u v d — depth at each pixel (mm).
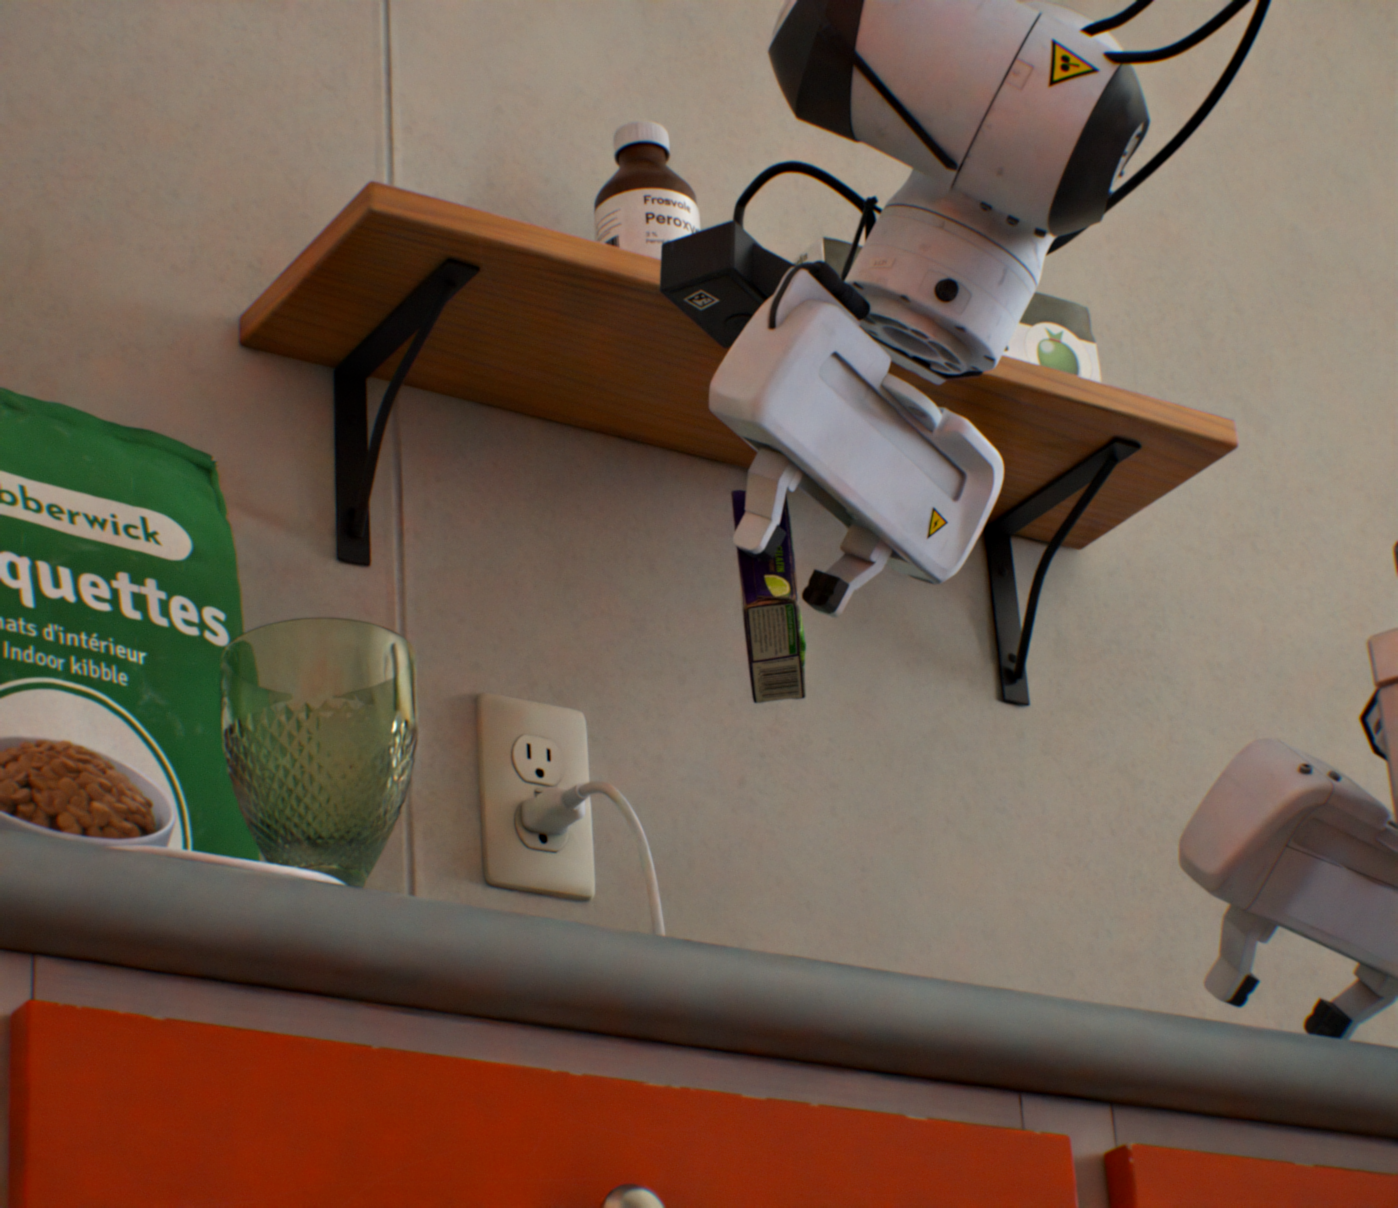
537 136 2058
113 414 1805
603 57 2117
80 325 1816
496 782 1841
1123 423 2018
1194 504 2256
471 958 1246
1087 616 2156
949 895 1997
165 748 1532
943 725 2049
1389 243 2496
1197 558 2236
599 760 1893
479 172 2020
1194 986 2078
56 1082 1144
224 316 1872
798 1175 1301
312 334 1861
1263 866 1547
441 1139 1220
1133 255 2325
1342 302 2435
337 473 1867
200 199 1895
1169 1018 1433
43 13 1886
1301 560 2295
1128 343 2285
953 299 1662
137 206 1869
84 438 1609
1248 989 1590
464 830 1823
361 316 1847
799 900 1932
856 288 1691
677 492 2005
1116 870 2081
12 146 1838
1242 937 1576
